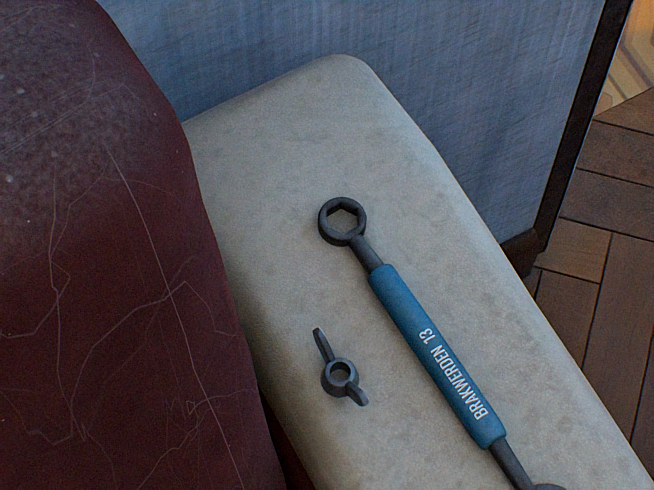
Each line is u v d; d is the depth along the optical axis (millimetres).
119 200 430
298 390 606
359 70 683
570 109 1060
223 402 530
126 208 432
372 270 616
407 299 607
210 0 708
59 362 461
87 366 470
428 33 851
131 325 467
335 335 613
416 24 835
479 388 603
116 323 462
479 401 589
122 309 459
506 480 588
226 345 523
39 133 422
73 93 429
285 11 751
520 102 1003
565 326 1276
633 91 1373
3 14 451
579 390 606
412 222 635
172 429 520
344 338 612
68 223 425
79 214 426
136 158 431
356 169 645
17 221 420
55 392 470
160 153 437
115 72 441
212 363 521
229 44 750
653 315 1282
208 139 665
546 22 919
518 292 626
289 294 620
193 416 522
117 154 427
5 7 453
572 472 590
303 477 633
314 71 685
